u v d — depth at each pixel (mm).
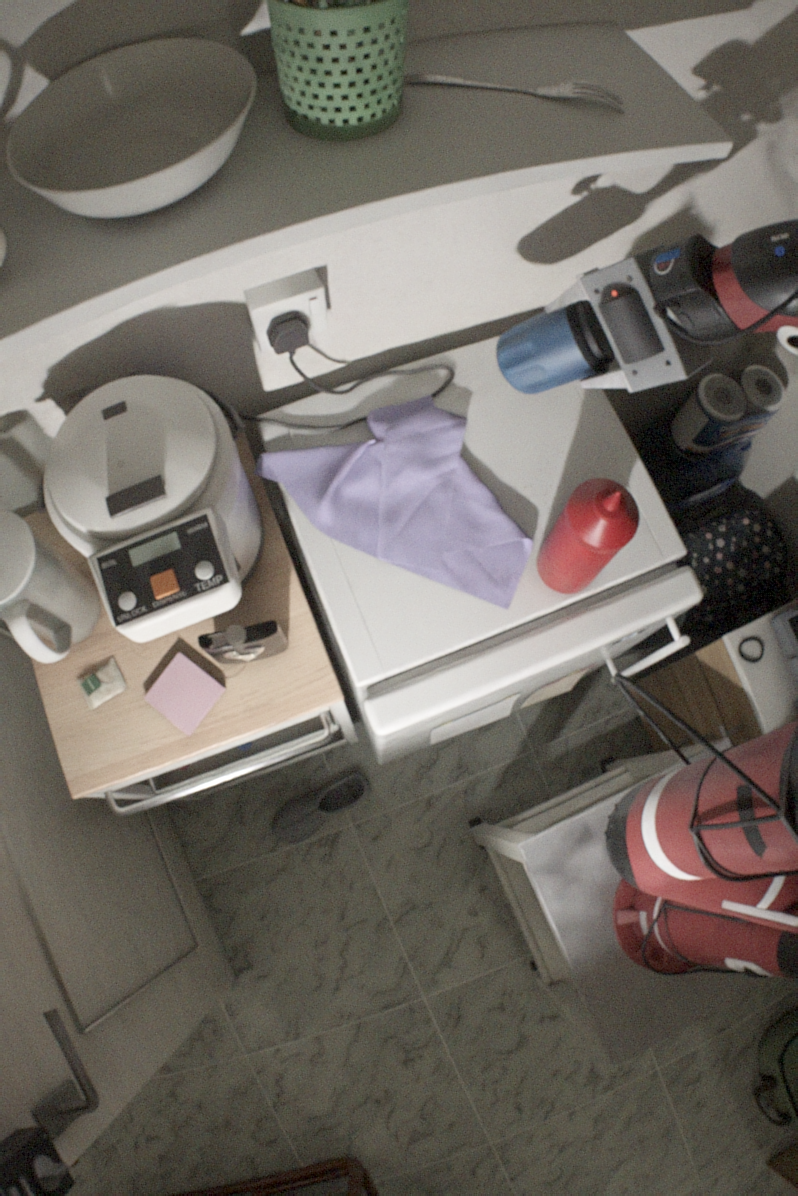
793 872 552
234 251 474
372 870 1650
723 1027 1535
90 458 722
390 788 1699
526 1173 1438
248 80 421
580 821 1053
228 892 1631
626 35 553
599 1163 1441
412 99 512
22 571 744
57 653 812
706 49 617
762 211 981
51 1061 676
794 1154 1370
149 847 1411
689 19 568
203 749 933
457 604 943
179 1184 1415
